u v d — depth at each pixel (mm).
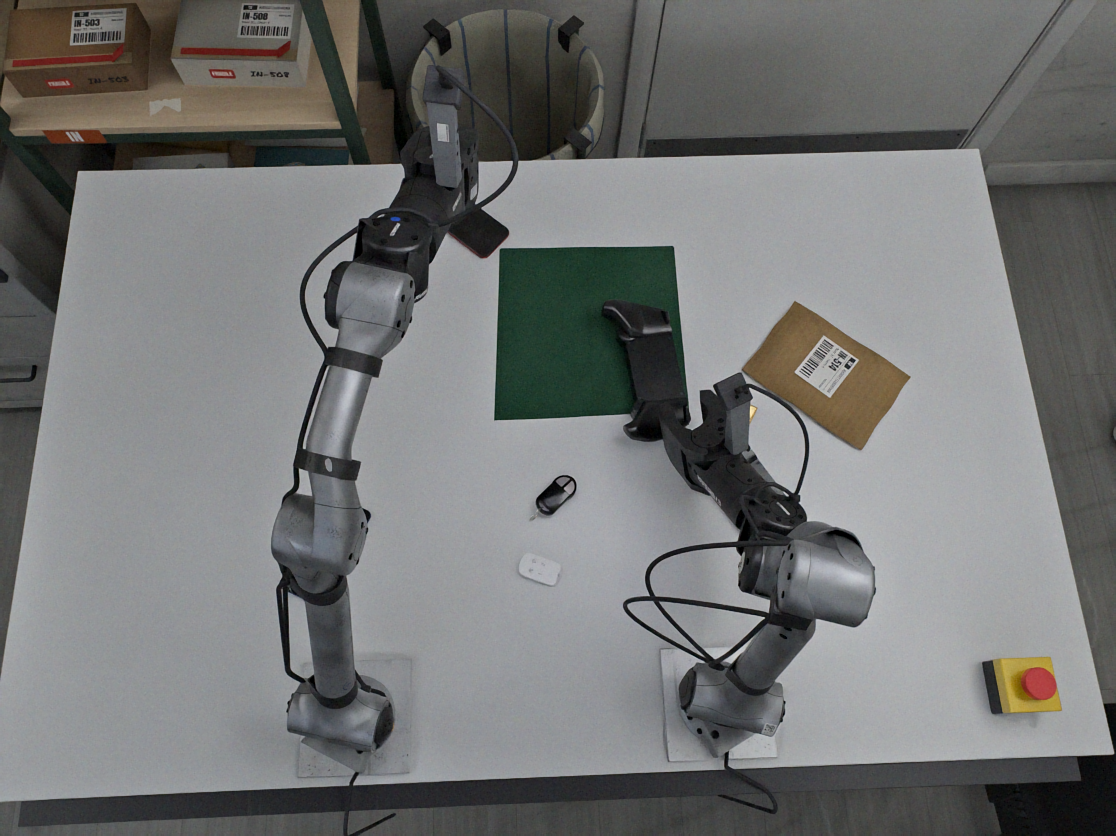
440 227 945
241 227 1454
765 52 2016
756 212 1476
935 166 1509
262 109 1505
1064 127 2316
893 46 2016
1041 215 2501
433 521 1304
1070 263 2454
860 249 1456
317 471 806
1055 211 2506
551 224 1464
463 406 1361
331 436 811
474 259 1441
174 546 1287
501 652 1246
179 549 1286
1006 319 1420
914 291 1433
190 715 1214
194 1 1500
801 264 1446
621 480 1327
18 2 1569
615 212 1472
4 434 2258
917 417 1365
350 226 1457
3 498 2206
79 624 1250
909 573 1289
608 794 1192
